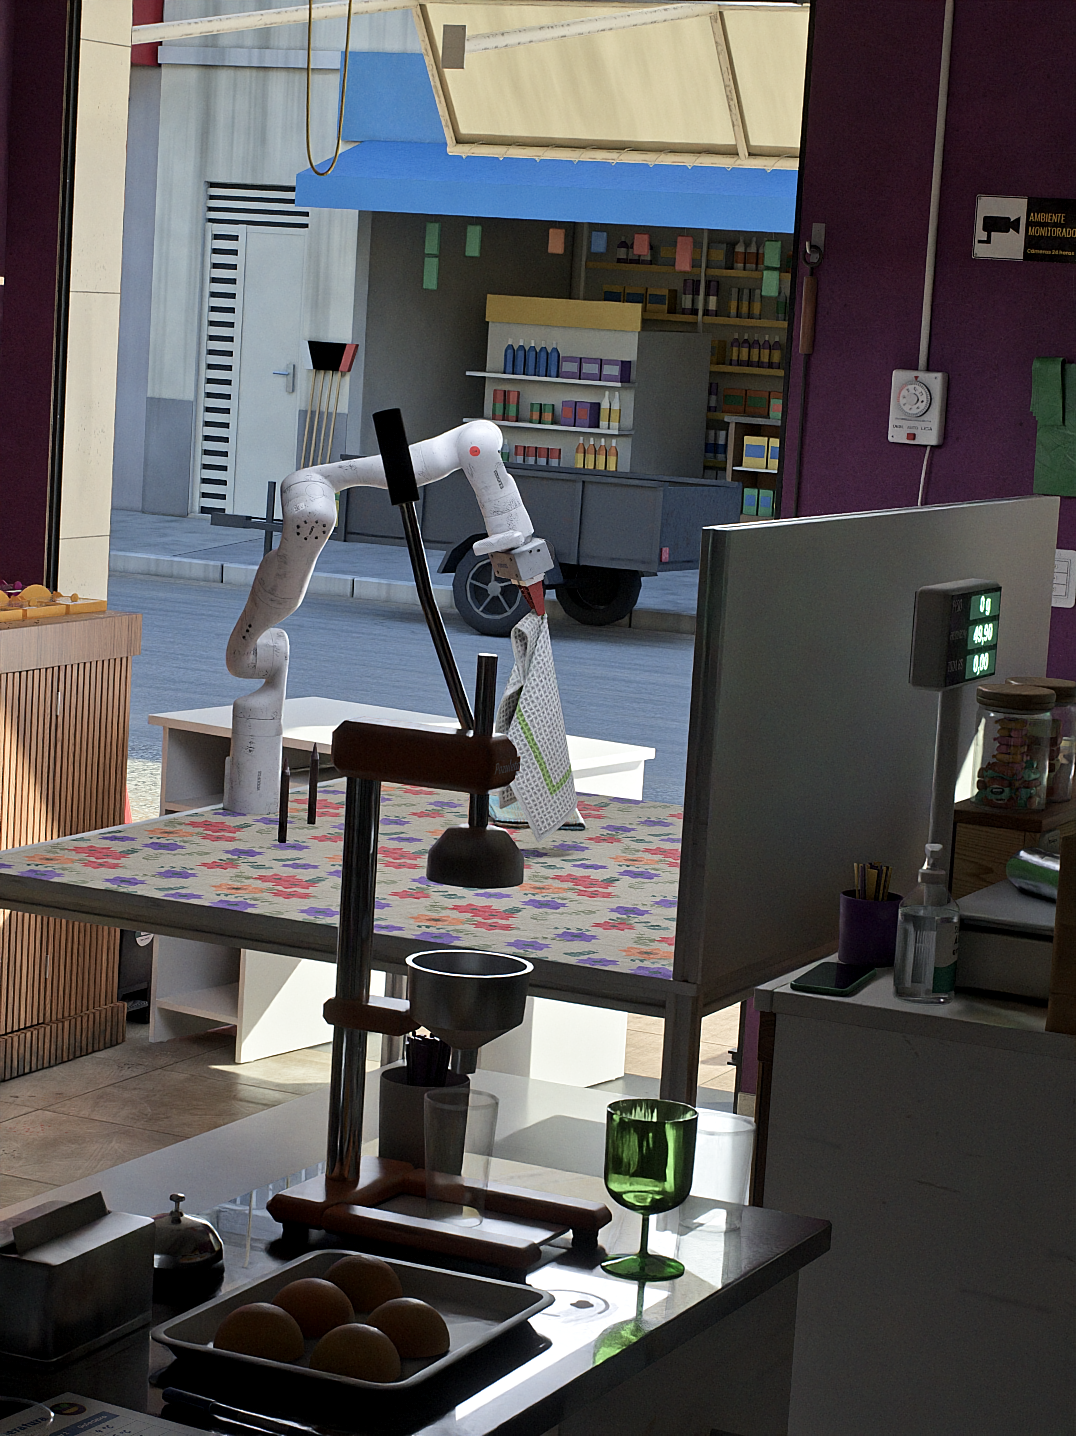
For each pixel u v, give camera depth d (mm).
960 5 6845
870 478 7023
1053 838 4864
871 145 6956
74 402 7982
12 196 7896
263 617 5880
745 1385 3008
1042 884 4383
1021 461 6876
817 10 6980
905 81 6911
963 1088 4179
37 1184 6501
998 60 6820
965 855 4869
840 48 6966
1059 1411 4162
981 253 6871
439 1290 2796
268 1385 2557
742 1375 2998
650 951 5011
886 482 7008
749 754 4863
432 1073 3166
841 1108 4254
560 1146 5578
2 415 7964
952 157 6882
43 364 7900
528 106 9429
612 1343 2708
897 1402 4257
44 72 7825
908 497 6990
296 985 7689
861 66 6949
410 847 5782
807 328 7011
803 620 4994
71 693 7369
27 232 7886
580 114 9374
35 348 7906
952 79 6867
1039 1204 4149
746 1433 3024
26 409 7933
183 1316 2647
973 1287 4197
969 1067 4173
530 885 5492
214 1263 2804
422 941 4994
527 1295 2769
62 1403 2486
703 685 4762
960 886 4877
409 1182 3058
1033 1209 4153
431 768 2913
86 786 7463
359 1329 2580
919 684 4225
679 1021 4838
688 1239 3016
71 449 7992
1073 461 6794
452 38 7652
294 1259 2816
